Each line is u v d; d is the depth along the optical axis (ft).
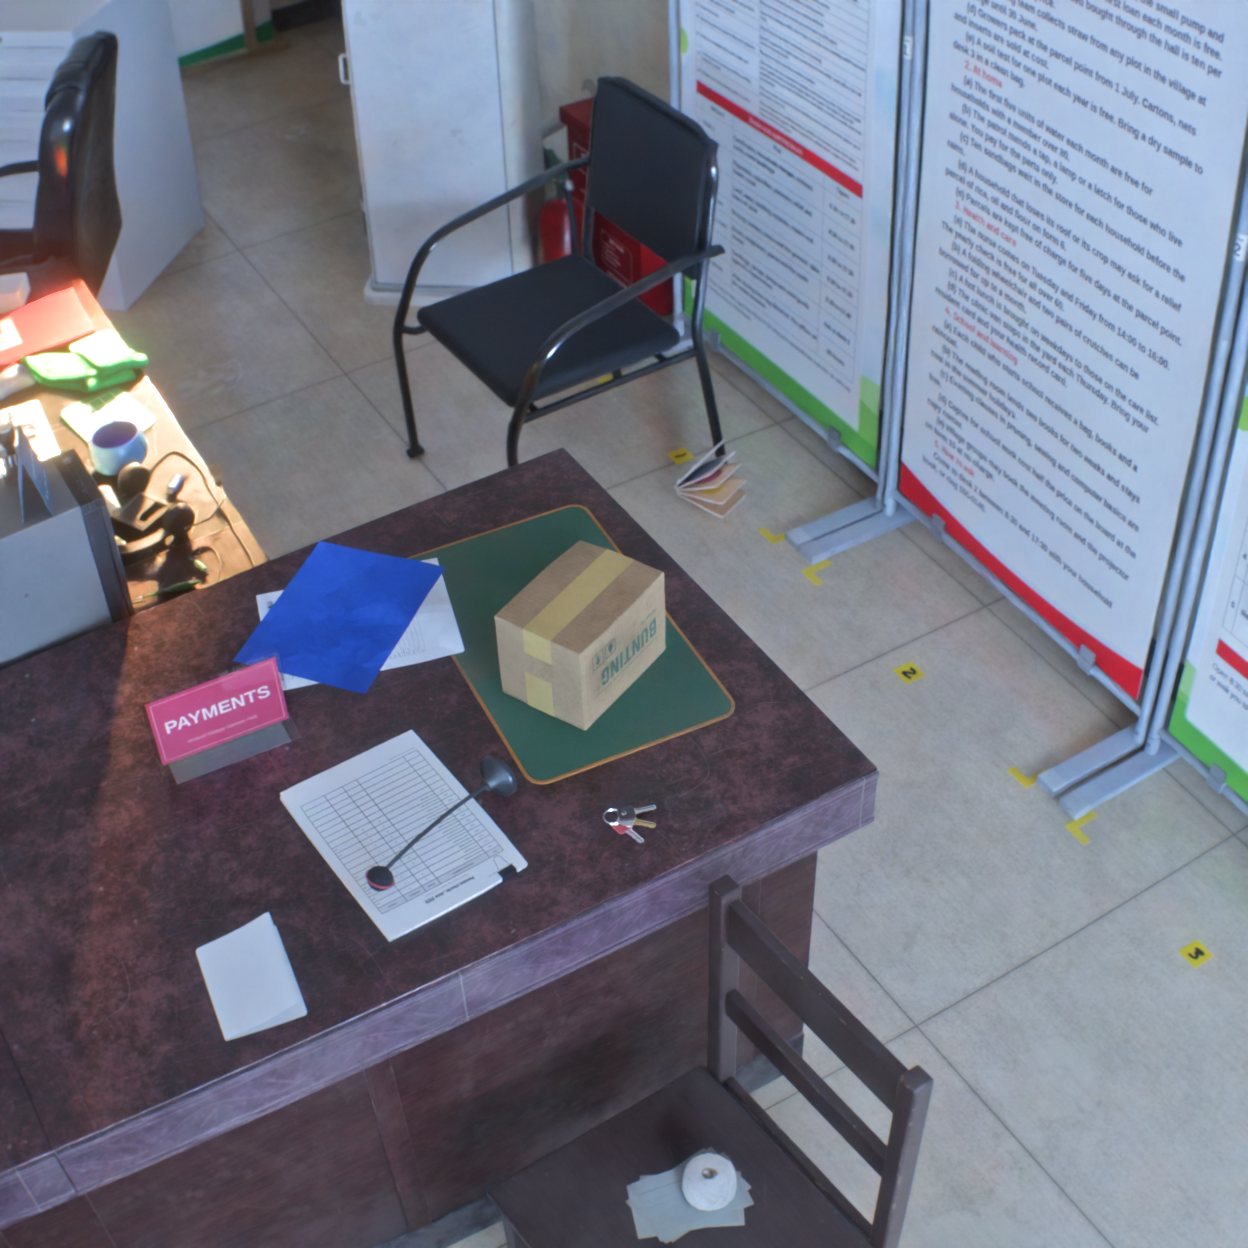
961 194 11.072
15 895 7.319
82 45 12.264
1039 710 11.929
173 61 15.859
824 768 7.777
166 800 7.723
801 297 13.293
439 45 14.111
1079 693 12.035
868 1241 7.588
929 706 11.990
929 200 11.394
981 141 10.667
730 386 14.783
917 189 12.337
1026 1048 9.922
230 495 13.904
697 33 13.028
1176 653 10.872
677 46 13.383
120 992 6.942
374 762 7.838
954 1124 9.567
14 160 15.165
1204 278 9.386
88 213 12.876
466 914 7.232
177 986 6.967
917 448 12.718
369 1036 6.957
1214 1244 8.861
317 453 14.269
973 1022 10.078
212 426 14.608
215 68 20.074
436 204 15.188
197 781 7.805
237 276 16.404
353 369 15.143
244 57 20.193
